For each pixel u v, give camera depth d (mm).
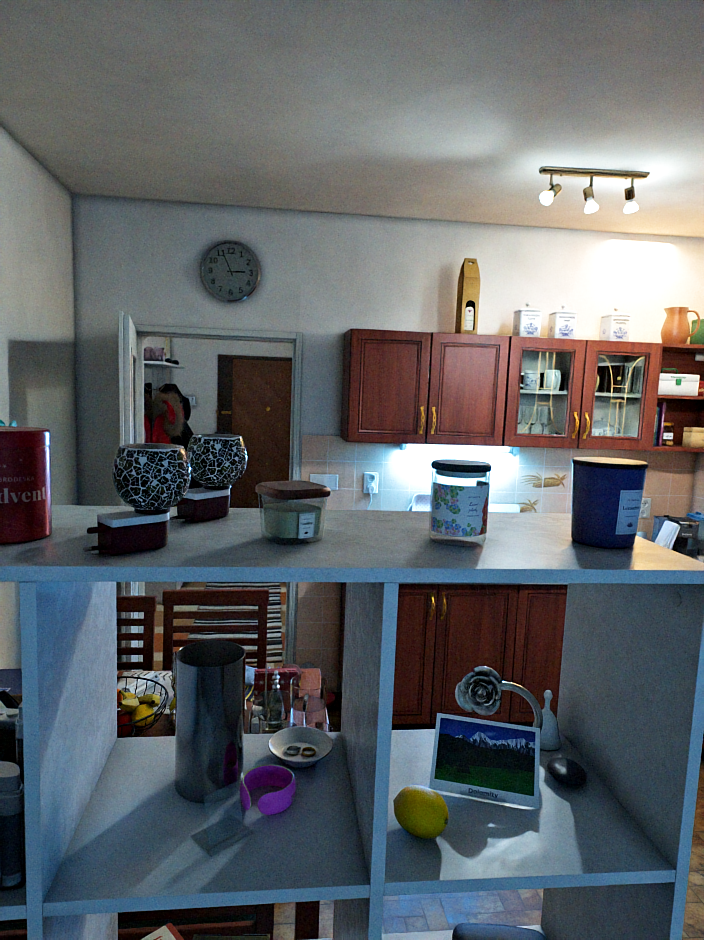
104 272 3292
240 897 726
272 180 2883
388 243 3430
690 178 2671
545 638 3220
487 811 879
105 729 952
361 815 820
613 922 922
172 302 3348
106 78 1984
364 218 3399
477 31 1651
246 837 812
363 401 3215
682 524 3532
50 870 724
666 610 812
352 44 1733
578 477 833
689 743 764
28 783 681
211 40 1742
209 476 891
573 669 1054
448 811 875
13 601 2599
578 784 929
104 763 951
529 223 3435
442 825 798
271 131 2336
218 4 1578
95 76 1975
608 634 948
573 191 2883
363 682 828
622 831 850
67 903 704
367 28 1655
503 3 1531
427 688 3178
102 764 940
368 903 752
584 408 3341
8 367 2499
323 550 757
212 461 882
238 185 2974
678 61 1765
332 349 3471
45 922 713
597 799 915
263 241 3358
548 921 1130
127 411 2573
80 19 1670
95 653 886
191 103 2132
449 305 3510
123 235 3279
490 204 3120
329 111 2150
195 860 770
